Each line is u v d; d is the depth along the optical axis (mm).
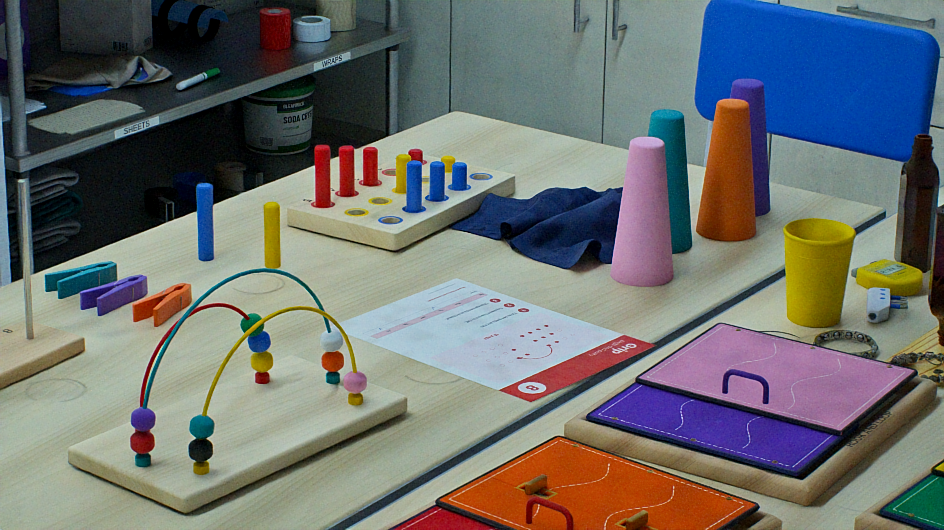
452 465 2440
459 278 2902
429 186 3087
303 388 2533
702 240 3038
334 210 3043
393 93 5216
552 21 5030
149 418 2333
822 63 3705
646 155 2844
